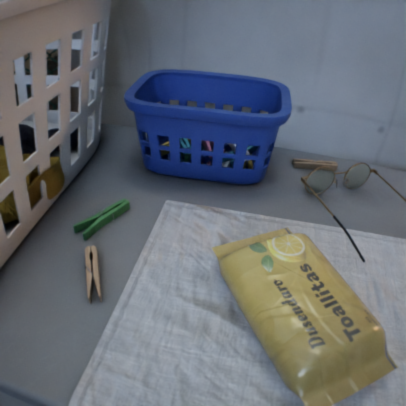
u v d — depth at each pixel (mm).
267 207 480
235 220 455
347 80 588
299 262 333
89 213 454
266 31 585
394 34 520
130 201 478
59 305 340
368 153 661
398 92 571
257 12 573
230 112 435
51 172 426
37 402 263
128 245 413
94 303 346
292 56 594
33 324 319
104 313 337
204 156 523
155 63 667
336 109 627
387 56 545
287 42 583
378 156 661
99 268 381
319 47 569
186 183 515
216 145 473
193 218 455
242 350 312
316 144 668
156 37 638
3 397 332
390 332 325
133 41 644
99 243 413
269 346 283
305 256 340
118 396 268
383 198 510
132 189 499
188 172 511
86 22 402
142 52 660
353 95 602
